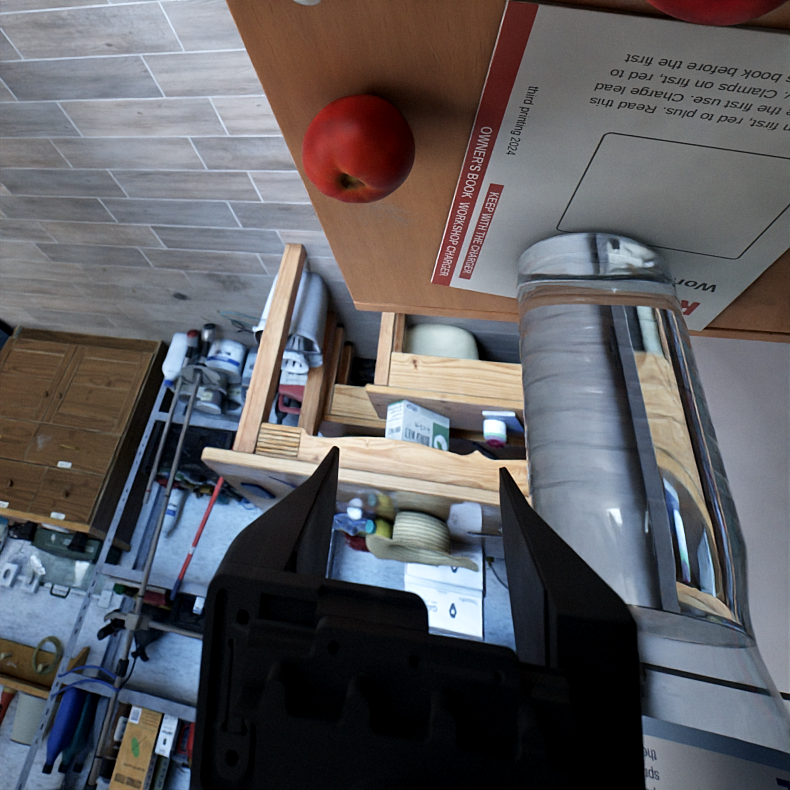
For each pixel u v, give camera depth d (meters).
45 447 3.070
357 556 2.803
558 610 0.153
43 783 2.458
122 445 3.023
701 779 0.212
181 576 2.513
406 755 0.131
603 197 0.363
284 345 2.138
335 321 2.750
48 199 2.518
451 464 1.720
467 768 0.129
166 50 1.762
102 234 2.649
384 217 0.427
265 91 0.359
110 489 2.917
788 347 0.645
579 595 0.159
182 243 2.570
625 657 0.149
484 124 0.338
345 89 0.345
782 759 0.220
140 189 2.328
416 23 0.303
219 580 0.159
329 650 0.143
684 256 0.388
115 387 3.241
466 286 0.465
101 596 2.885
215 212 2.344
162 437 2.987
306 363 2.433
